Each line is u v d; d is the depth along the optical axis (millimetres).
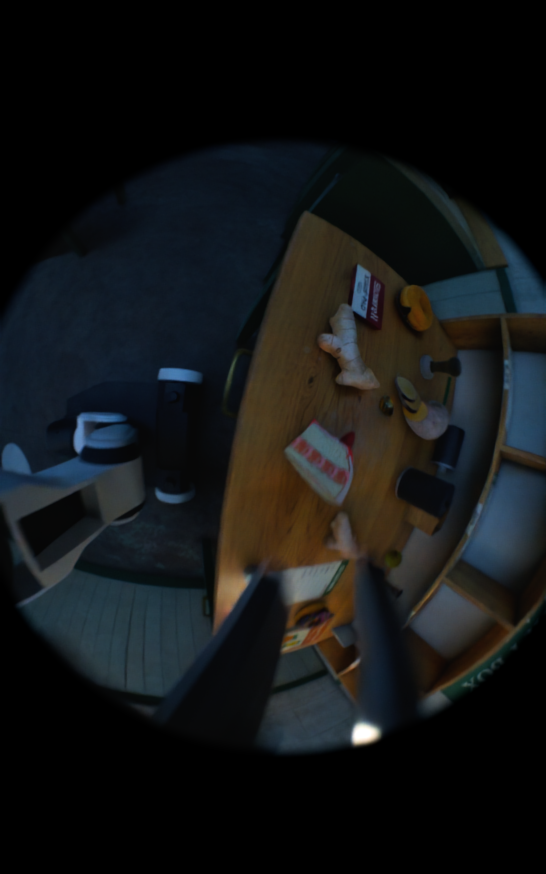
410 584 458
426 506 297
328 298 234
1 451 347
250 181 490
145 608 708
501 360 279
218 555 283
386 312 278
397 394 330
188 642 614
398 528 466
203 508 1022
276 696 404
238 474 251
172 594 901
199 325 787
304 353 244
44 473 152
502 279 174
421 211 171
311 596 395
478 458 361
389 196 170
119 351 663
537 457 143
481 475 346
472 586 222
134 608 668
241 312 841
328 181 284
